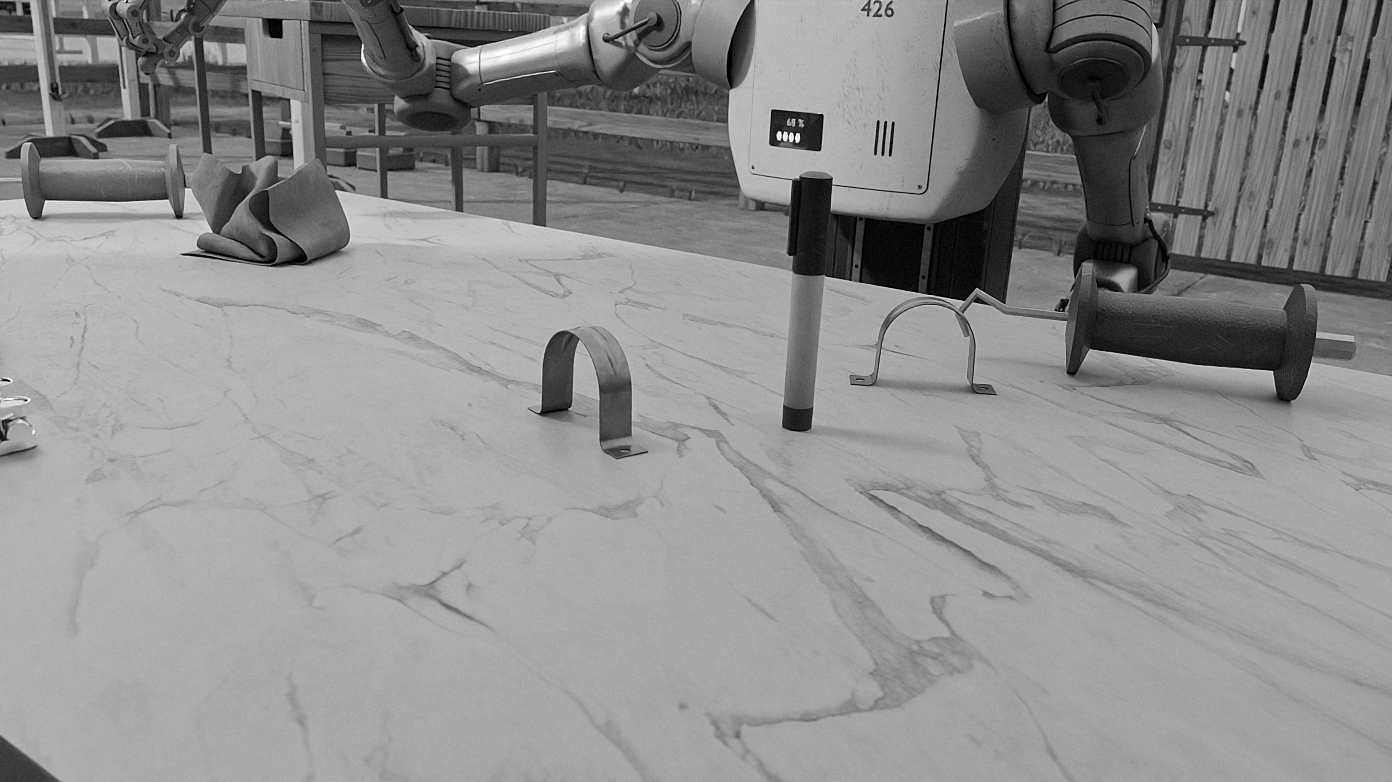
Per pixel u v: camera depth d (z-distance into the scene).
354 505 0.475
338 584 0.408
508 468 0.523
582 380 0.661
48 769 0.301
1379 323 4.407
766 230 5.873
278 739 0.319
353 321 0.766
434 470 0.517
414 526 0.458
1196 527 0.495
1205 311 0.684
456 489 0.497
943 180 1.146
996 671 0.372
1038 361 0.751
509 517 0.471
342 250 1.001
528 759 0.315
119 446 0.527
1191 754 0.332
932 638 0.391
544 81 1.407
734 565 0.438
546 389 0.592
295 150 5.988
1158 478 0.551
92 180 1.076
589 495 0.497
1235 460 0.581
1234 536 0.487
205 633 0.371
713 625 0.392
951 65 1.113
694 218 6.148
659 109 13.315
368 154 7.414
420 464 0.523
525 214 6.004
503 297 0.856
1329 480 0.559
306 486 0.492
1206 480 0.551
